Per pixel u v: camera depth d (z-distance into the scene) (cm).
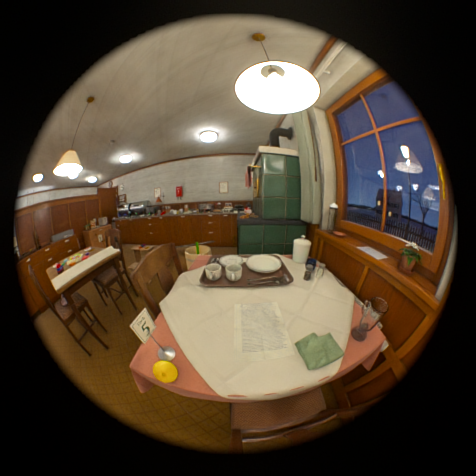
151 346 22.6
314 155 76.6
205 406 25.7
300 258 73.5
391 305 20.5
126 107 63.0
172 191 346.8
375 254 39.3
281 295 48.5
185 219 299.0
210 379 16.6
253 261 76.7
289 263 75.8
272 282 57.8
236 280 59.9
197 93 83.4
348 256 59.8
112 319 77.5
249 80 28.5
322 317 32.9
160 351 21.4
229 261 77.0
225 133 199.6
